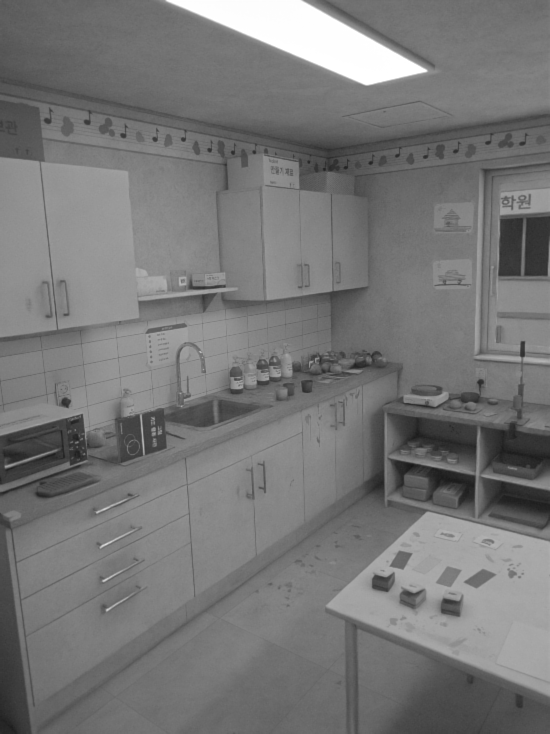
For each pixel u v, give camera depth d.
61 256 2.206
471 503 3.666
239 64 2.235
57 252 2.191
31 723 2.019
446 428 3.989
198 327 3.289
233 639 2.573
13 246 2.053
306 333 4.164
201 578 2.660
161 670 2.396
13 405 2.451
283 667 2.388
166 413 3.007
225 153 3.361
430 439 4.051
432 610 1.752
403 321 4.070
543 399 3.588
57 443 2.253
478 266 3.727
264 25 1.804
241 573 3.000
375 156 3.990
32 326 2.135
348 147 4.070
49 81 2.359
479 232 3.689
